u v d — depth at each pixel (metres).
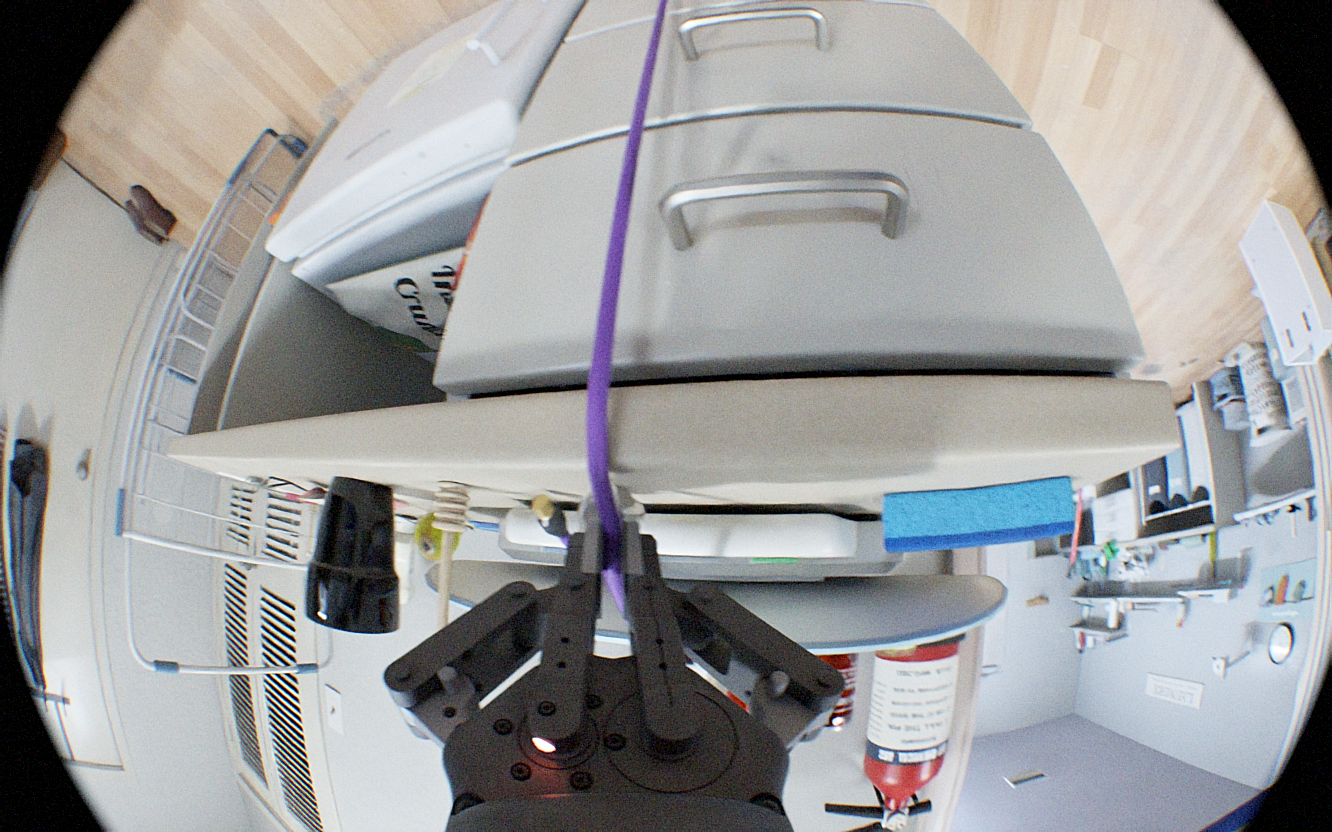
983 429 0.132
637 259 0.199
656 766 0.082
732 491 0.202
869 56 0.211
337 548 0.238
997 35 0.409
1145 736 1.431
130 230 0.522
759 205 0.191
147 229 0.576
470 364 0.208
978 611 0.223
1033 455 0.125
